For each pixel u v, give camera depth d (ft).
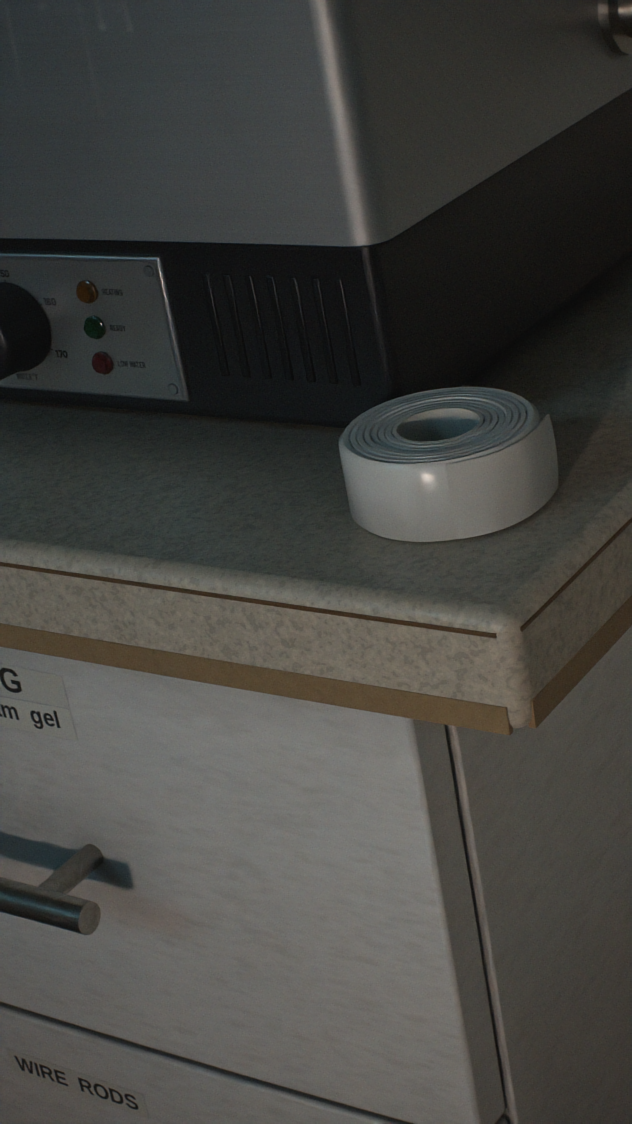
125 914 2.524
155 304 2.313
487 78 2.205
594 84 2.403
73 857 2.478
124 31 2.115
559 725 2.386
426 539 2.043
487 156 2.222
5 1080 2.848
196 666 2.134
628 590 2.081
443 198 2.158
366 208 2.065
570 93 2.358
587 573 2.003
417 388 2.232
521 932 2.369
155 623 2.140
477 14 2.175
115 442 2.430
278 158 2.085
